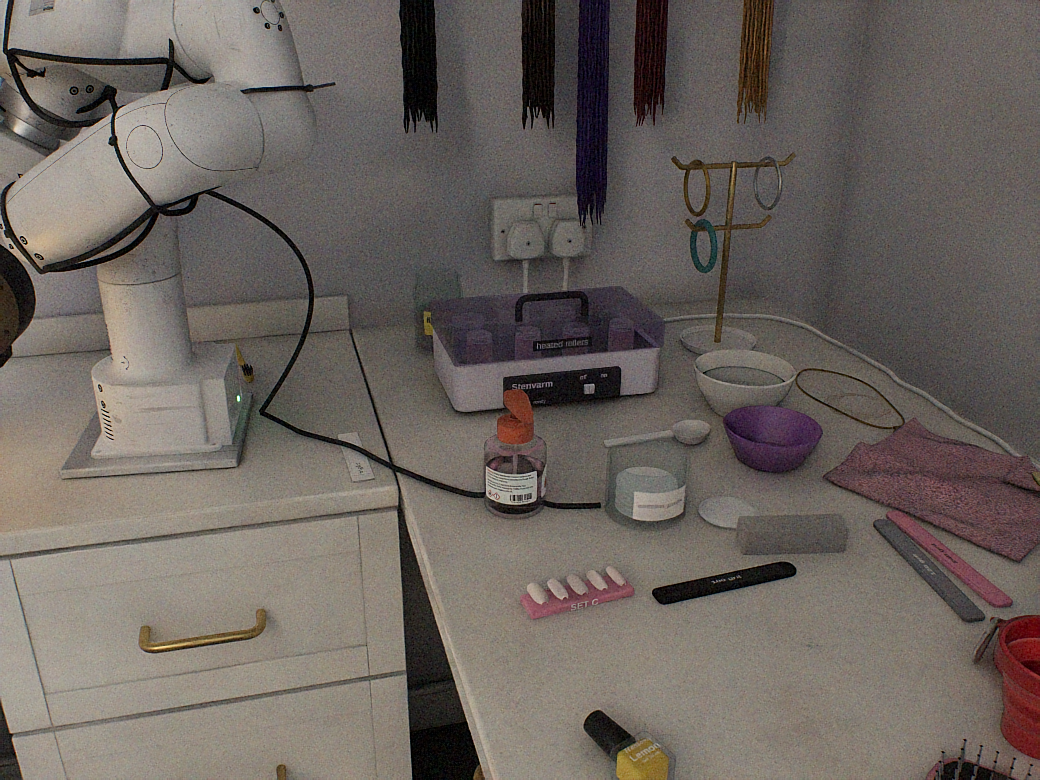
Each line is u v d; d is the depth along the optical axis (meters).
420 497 0.888
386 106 1.231
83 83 0.861
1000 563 0.788
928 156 1.258
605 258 1.398
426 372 1.178
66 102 0.860
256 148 0.738
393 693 1.005
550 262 1.377
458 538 0.822
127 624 0.892
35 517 0.848
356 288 1.316
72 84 0.854
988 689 0.643
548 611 0.718
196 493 0.891
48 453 0.966
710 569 0.779
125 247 0.849
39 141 0.875
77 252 0.786
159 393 0.920
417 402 1.092
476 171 1.296
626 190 1.365
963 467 0.940
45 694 0.898
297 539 0.902
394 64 1.213
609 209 1.369
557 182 1.333
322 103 1.208
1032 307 1.108
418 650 1.588
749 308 1.426
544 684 0.648
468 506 0.873
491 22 1.224
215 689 0.944
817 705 0.630
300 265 1.282
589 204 1.322
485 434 1.015
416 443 0.994
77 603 0.870
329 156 1.236
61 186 0.737
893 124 1.321
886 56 1.320
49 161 0.747
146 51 0.776
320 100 1.206
